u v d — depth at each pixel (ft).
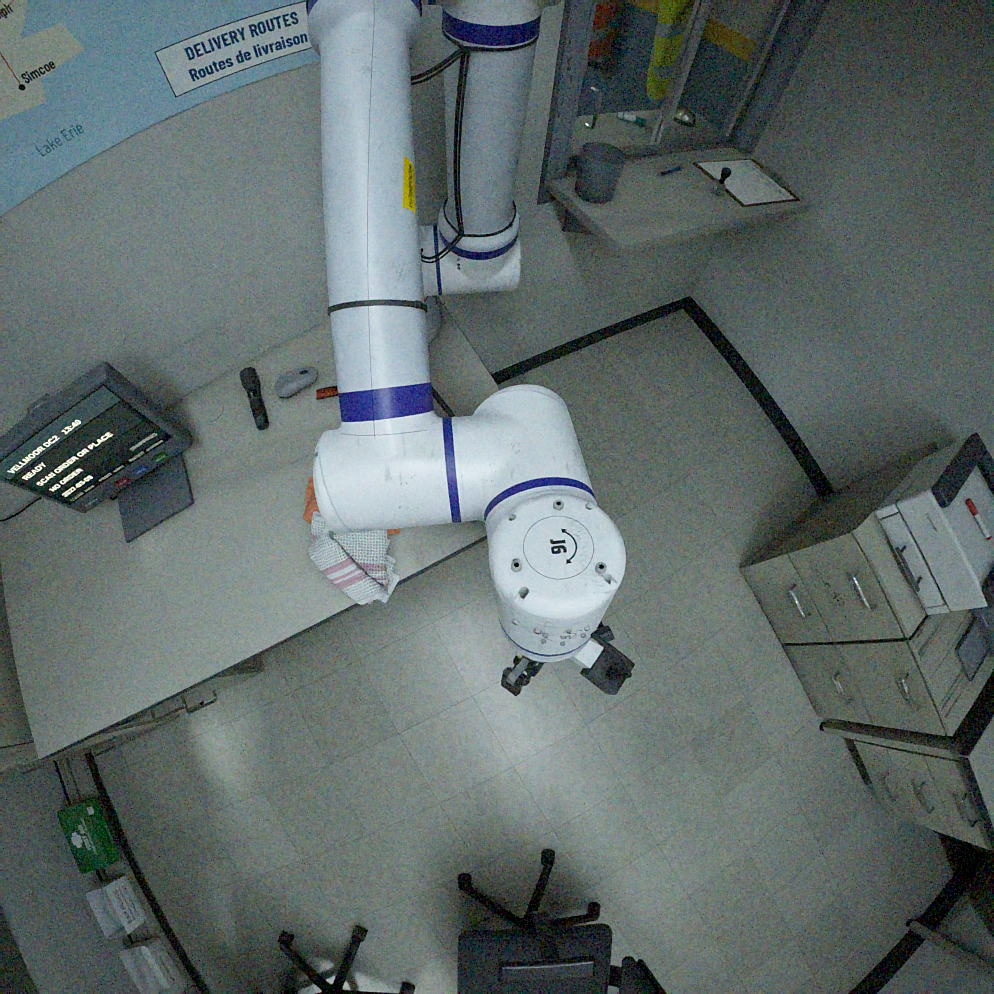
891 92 2.230
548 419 1.259
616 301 5.555
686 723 4.732
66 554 2.681
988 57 1.425
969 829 2.449
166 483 2.860
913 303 3.214
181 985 2.820
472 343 4.886
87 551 2.703
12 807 2.849
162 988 2.819
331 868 4.010
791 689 4.855
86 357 2.249
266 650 2.618
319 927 3.715
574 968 2.135
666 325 6.580
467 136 1.593
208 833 4.002
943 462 2.862
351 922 3.776
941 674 2.816
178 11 1.020
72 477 2.201
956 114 1.885
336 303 1.085
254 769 4.349
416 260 1.114
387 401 1.139
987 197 2.040
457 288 2.799
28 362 1.946
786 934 3.680
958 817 2.580
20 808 2.938
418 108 2.099
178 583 2.685
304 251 2.689
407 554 2.835
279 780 4.333
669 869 4.109
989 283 2.384
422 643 4.969
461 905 3.940
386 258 1.038
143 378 2.740
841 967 3.399
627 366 6.270
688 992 3.460
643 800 4.422
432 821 4.294
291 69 1.538
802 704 4.785
